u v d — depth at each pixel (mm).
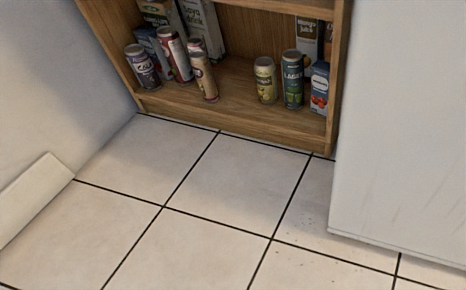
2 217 671
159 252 691
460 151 364
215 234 717
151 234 716
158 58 849
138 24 826
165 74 893
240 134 901
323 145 826
